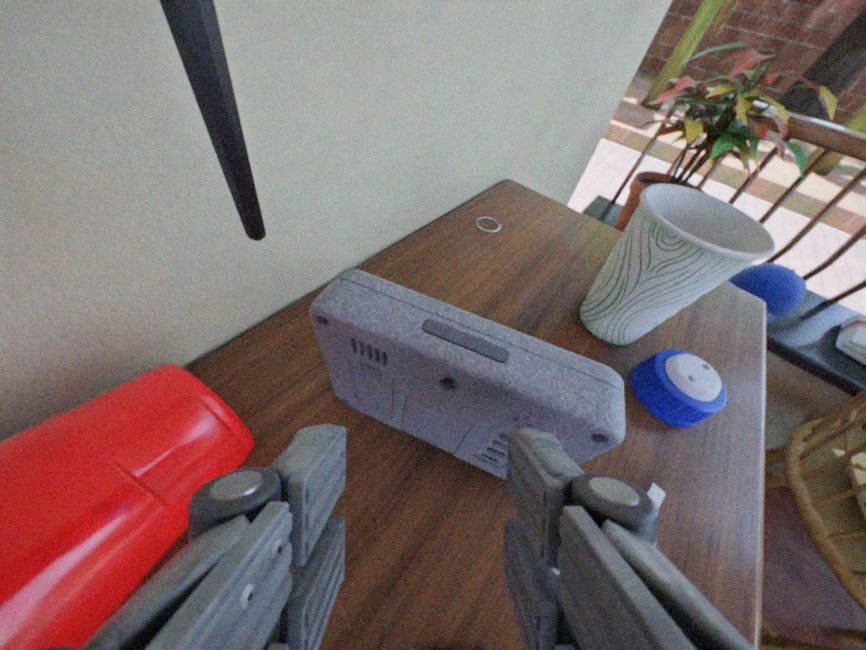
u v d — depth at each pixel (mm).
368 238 271
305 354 209
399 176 257
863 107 2595
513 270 297
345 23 156
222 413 129
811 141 811
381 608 133
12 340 124
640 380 221
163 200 139
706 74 5157
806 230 874
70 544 88
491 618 136
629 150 2996
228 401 182
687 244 168
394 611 133
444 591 140
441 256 297
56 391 147
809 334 816
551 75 368
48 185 109
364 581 138
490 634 132
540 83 358
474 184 372
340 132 190
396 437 182
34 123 99
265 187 173
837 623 774
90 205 120
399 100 212
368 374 140
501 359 106
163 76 116
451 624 133
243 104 142
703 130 737
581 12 338
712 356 257
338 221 232
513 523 87
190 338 189
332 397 192
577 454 116
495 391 106
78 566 89
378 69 186
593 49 422
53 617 84
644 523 50
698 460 196
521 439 81
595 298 243
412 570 143
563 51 357
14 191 103
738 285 878
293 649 61
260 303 217
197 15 72
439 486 168
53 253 120
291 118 162
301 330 222
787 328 820
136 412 113
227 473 60
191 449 118
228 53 127
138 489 103
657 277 191
